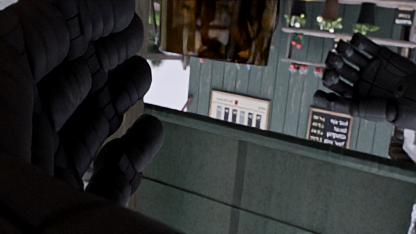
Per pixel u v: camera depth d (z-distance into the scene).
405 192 0.626
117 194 0.122
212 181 0.773
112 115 0.124
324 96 0.504
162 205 0.828
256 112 3.460
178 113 0.776
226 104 3.573
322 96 0.506
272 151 0.713
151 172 0.833
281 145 0.691
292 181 0.703
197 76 3.679
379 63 0.477
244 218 0.750
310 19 3.184
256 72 3.430
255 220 0.741
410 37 2.427
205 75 3.641
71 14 0.080
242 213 0.751
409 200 0.625
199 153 0.778
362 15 2.400
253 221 0.743
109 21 0.088
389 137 3.037
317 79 3.216
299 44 2.783
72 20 0.081
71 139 0.108
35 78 0.073
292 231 0.712
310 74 3.235
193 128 0.777
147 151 0.133
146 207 0.846
